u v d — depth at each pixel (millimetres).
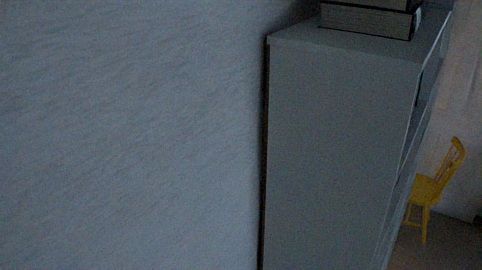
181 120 612
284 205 925
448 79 2688
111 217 529
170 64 552
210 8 595
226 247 888
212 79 655
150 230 617
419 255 2767
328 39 723
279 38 732
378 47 678
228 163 785
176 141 615
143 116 533
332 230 871
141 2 470
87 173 471
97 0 412
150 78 525
